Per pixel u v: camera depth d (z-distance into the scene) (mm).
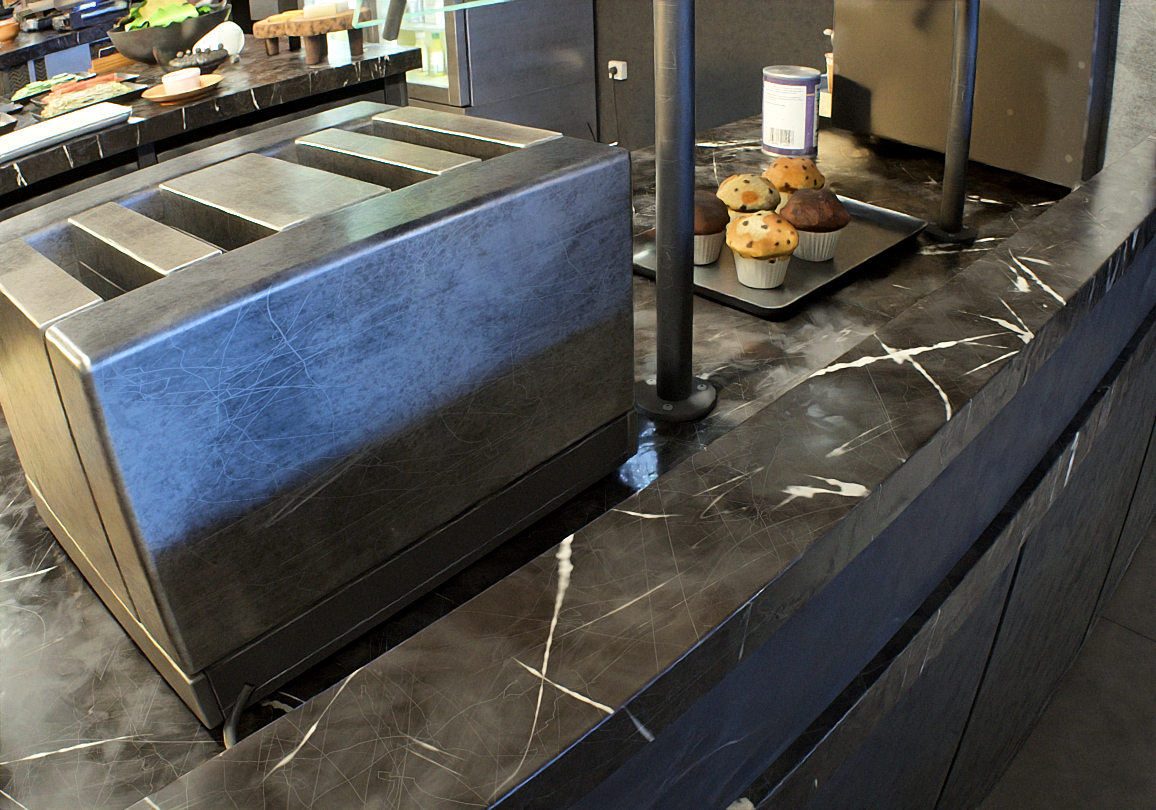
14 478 611
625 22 3896
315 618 438
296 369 388
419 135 575
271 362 377
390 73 2056
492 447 497
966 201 1059
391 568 468
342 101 2029
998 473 519
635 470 608
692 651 294
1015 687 1041
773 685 368
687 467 379
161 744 412
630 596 315
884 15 1100
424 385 447
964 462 458
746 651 324
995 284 528
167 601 370
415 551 477
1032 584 862
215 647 396
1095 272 547
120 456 334
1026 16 967
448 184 459
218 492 375
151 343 332
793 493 361
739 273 838
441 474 474
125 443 335
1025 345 463
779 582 323
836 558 355
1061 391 583
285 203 449
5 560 530
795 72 1172
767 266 816
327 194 457
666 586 319
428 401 452
